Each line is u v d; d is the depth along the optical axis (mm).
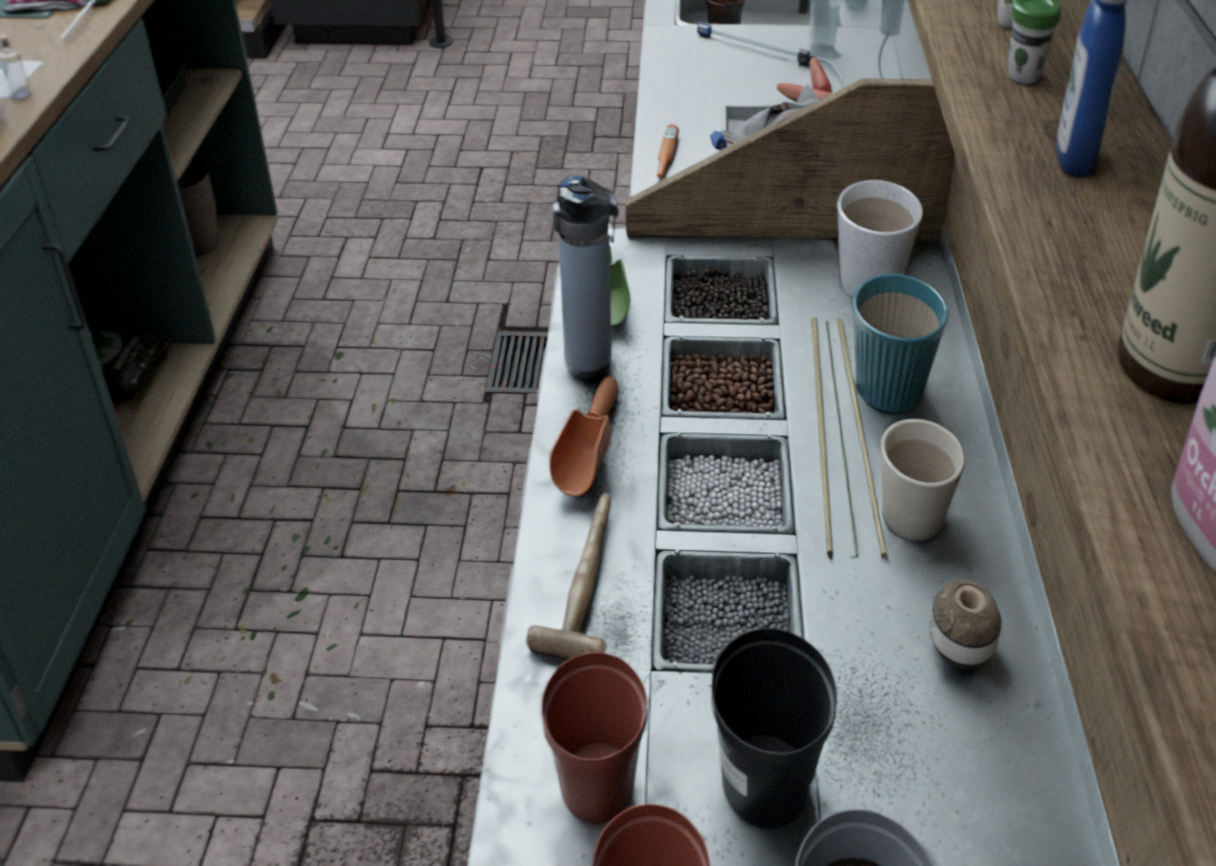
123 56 2575
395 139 4181
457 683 2482
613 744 1262
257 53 4656
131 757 2366
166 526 2826
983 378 1661
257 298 3504
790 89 2281
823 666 1181
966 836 1184
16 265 2175
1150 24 1185
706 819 1203
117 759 2367
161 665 2528
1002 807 1207
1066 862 1162
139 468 2801
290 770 2337
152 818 2267
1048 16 1151
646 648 1361
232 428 3078
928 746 1260
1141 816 1078
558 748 1131
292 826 2248
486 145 4143
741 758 1131
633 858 1110
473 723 2413
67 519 2371
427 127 4242
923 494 1414
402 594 2662
